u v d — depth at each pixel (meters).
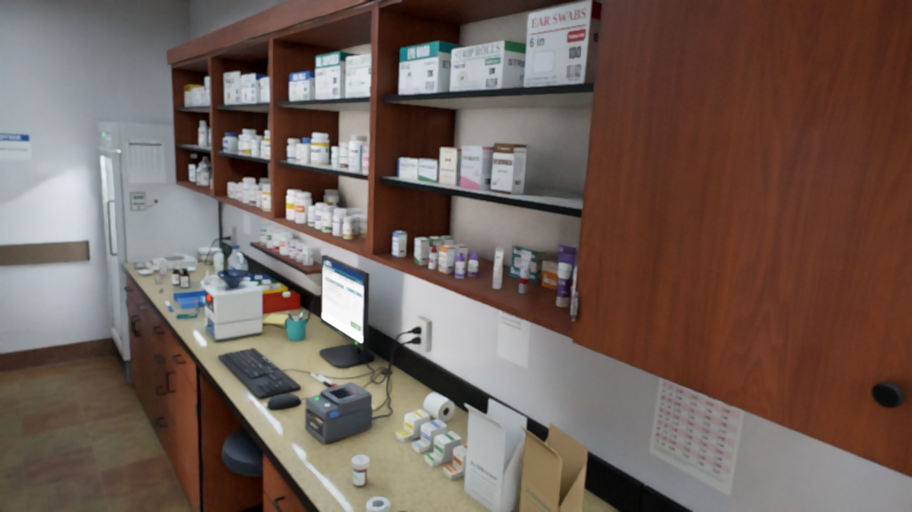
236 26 2.562
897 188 0.692
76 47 4.028
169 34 4.356
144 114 4.349
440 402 1.844
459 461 1.564
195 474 2.503
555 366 1.614
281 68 2.337
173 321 2.677
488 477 1.417
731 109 0.842
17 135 3.915
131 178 3.715
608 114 1.013
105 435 3.356
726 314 0.869
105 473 2.995
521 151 1.352
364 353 2.364
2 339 4.070
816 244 0.766
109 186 4.180
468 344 1.926
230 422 2.494
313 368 2.224
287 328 2.507
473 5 1.550
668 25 0.911
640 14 0.950
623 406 1.438
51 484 2.885
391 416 1.874
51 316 4.220
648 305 0.976
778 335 0.812
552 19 1.198
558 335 1.597
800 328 0.789
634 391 1.409
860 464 1.037
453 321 1.985
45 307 4.188
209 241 4.080
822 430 0.777
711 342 0.892
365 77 1.835
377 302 2.404
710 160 0.872
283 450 1.640
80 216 4.217
